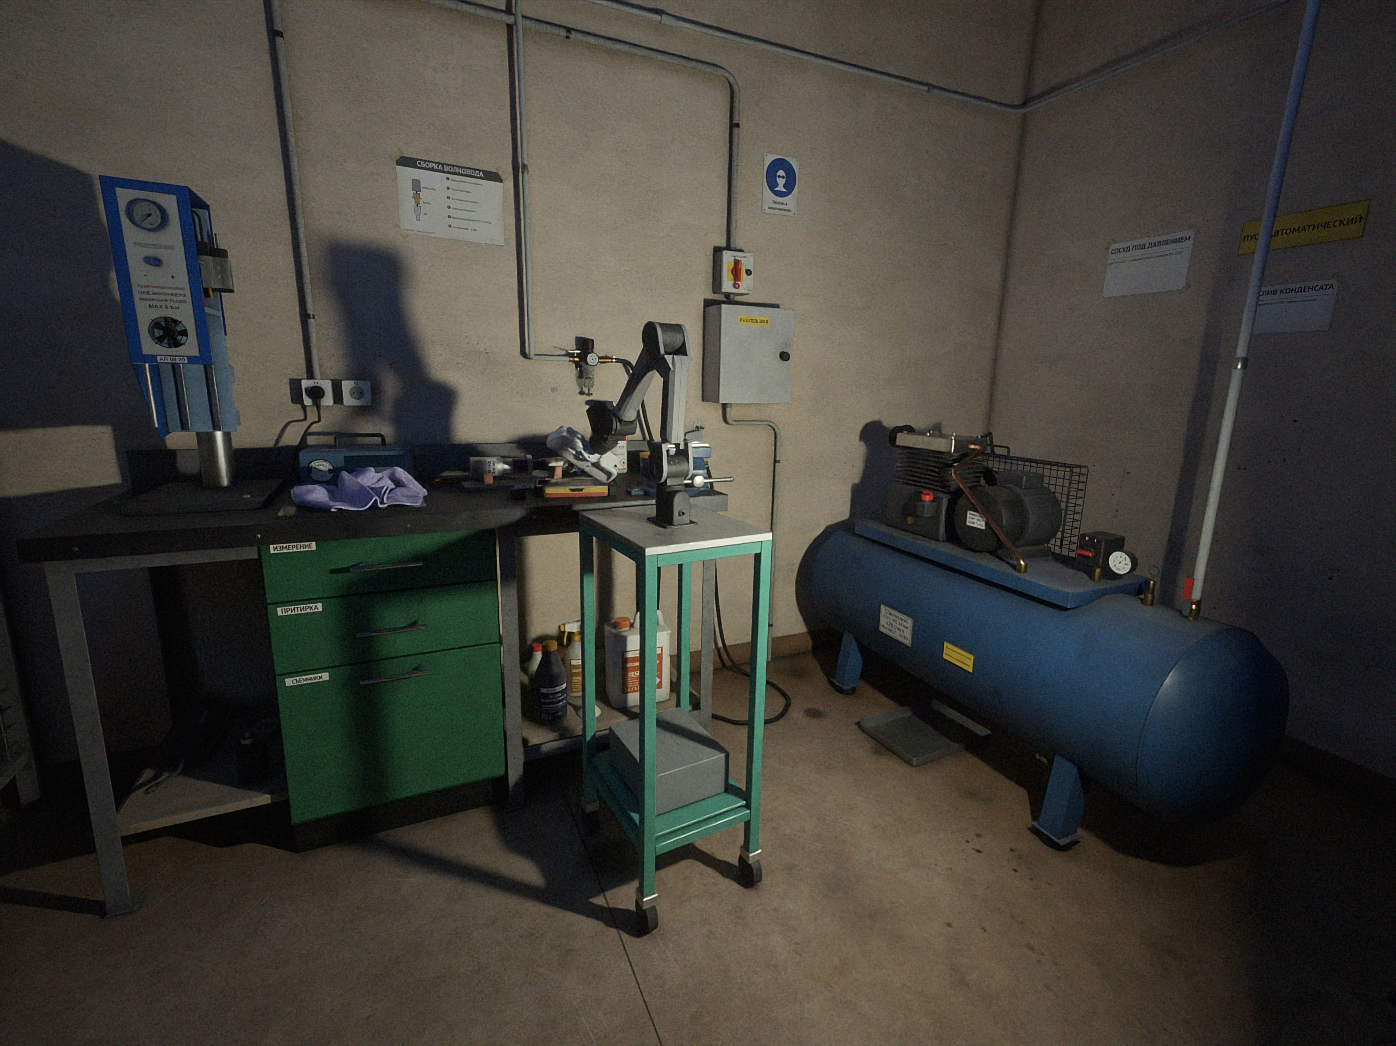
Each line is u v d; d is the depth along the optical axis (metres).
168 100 1.666
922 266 2.744
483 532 1.618
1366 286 1.880
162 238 1.364
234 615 1.939
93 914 1.451
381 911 1.461
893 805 1.852
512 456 2.161
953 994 1.294
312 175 1.814
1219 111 2.173
